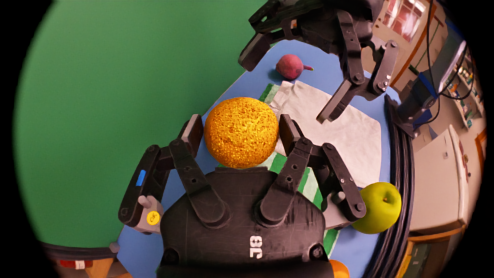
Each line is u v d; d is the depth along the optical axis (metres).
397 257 0.099
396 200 0.113
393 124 0.269
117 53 0.091
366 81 0.077
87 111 0.083
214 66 0.257
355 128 0.272
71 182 0.070
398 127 0.278
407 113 0.239
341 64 0.099
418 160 0.770
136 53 0.112
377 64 0.077
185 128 0.111
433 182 0.450
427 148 0.663
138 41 0.106
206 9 0.159
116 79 0.105
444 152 0.387
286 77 0.346
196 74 0.225
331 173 0.076
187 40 0.169
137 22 0.090
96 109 0.094
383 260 0.116
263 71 0.385
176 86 0.198
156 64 0.146
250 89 0.345
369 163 0.228
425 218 0.372
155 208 0.059
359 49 0.070
